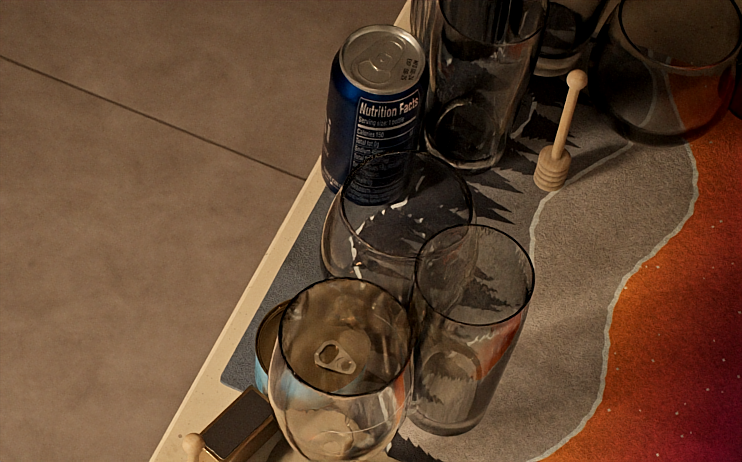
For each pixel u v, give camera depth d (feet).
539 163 4.035
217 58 7.894
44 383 7.111
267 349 3.743
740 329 3.903
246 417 3.711
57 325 7.239
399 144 3.853
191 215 7.498
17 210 7.502
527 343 3.885
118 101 7.777
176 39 7.942
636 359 3.870
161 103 7.774
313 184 4.092
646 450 3.765
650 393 3.829
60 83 7.820
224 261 7.392
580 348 3.882
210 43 7.933
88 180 7.578
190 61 7.885
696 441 3.771
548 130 4.158
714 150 4.131
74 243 7.427
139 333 7.225
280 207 7.522
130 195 7.543
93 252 7.406
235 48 7.921
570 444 3.769
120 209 7.509
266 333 3.762
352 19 8.006
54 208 7.508
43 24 7.975
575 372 3.852
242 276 7.358
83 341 7.204
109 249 7.414
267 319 3.780
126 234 7.450
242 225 7.477
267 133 7.703
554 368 3.856
